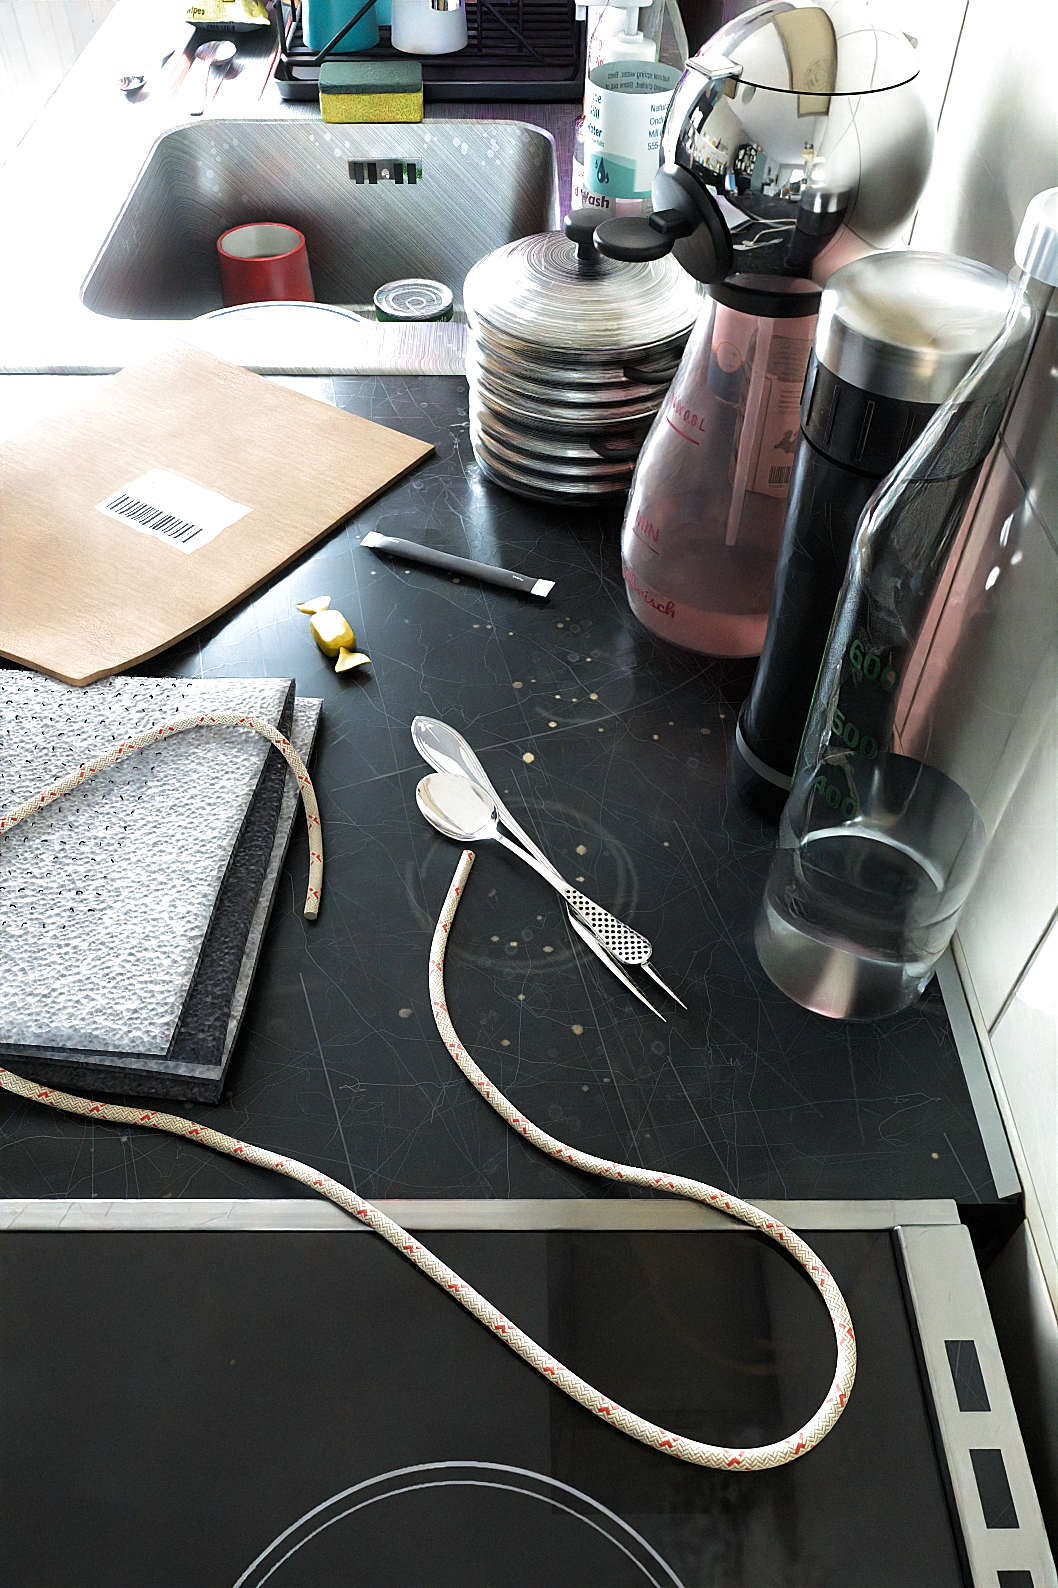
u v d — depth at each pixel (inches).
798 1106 17.60
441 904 19.99
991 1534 13.25
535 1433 14.15
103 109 43.56
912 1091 17.77
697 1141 17.23
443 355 31.81
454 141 43.31
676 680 23.65
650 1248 15.60
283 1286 15.25
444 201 44.70
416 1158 17.03
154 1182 16.77
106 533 26.42
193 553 25.97
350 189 44.40
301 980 18.98
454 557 25.80
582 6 32.41
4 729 21.42
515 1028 18.44
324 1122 17.38
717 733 22.68
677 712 23.05
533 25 49.92
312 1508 13.62
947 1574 13.24
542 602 25.21
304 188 44.37
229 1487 13.75
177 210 43.29
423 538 26.65
